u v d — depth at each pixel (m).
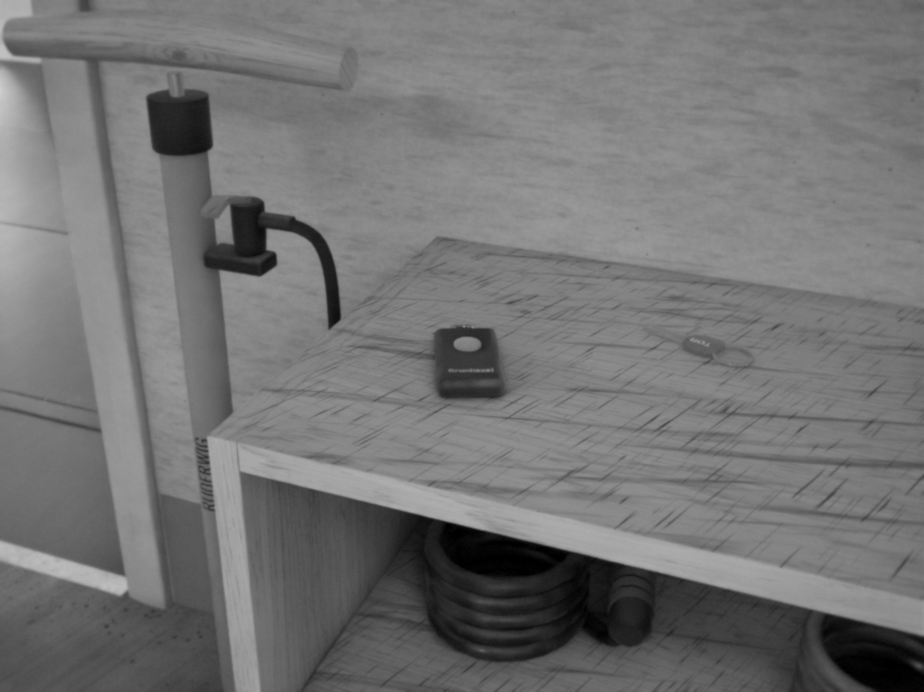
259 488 0.565
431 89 0.758
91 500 1.276
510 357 0.621
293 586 0.627
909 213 0.675
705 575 0.463
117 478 1.041
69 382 1.543
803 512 0.484
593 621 0.706
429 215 0.802
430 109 0.765
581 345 0.637
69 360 1.606
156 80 0.841
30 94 3.164
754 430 0.549
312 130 0.808
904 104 0.649
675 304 0.694
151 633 1.066
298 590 0.635
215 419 0.769
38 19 0.681
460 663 0.686
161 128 0.667
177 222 0.699
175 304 0.933
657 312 0.682
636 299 0.700
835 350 0.635
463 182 0.780
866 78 0.650
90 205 0.903
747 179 0.703
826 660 0.595
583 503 0.488
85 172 0.889
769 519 0.478
